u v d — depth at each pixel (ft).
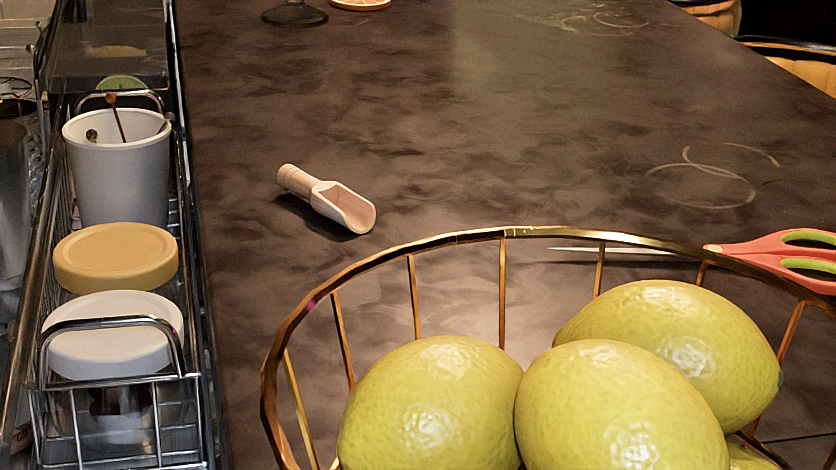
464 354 1.144
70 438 1.868
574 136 2.666
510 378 1.148
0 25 7.865
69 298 2.315
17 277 3.729
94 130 2.358
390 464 1.092
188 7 3.613
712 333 1.128
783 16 18.269
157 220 2.539
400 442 1.087
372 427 1.102
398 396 1.104
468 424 1.094
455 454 1.087
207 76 2.959
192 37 3.294
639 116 2.824
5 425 1.515
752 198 2.369
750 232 2.208
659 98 2.968
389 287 1.929
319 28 3.448
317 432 1.535
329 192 2.171
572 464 0.996
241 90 2.865
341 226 2.145
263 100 2.801
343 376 1.667
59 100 2.705
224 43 3.251
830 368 1.750
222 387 1.628
